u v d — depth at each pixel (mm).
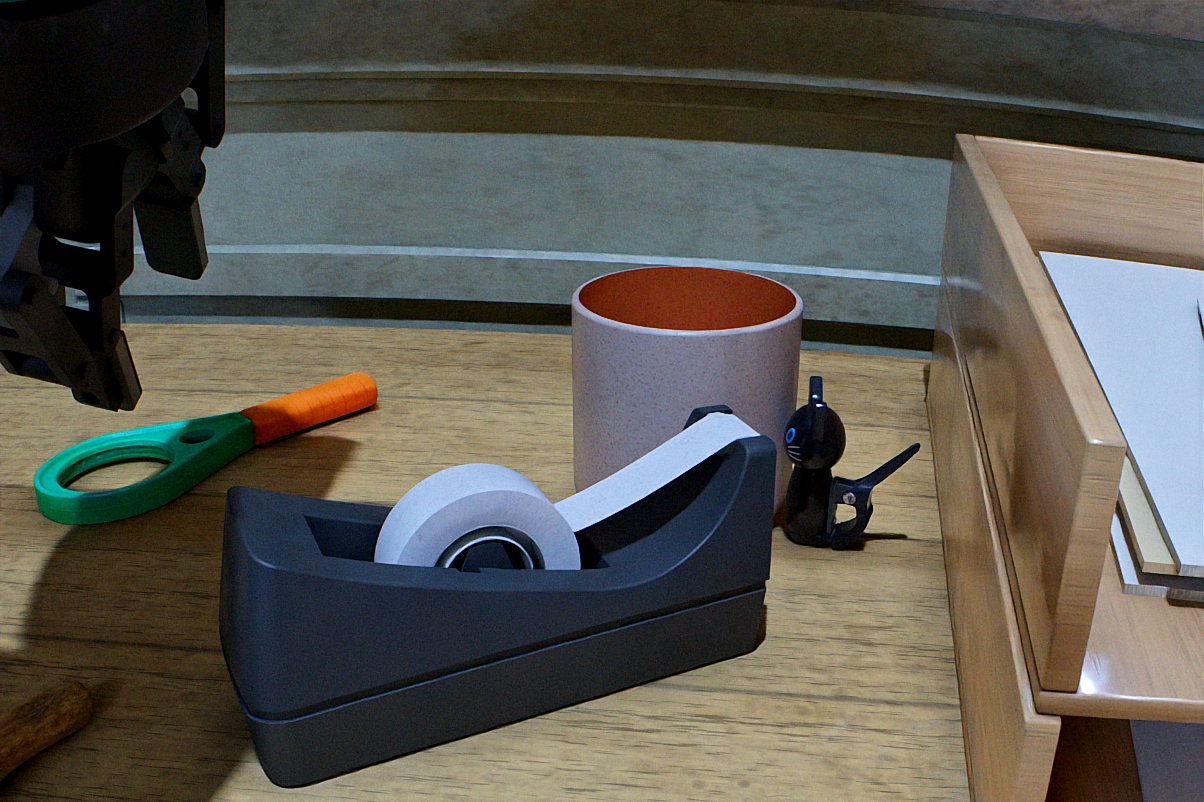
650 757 342
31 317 291
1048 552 262
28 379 541
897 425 553
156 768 317
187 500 446
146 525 428
